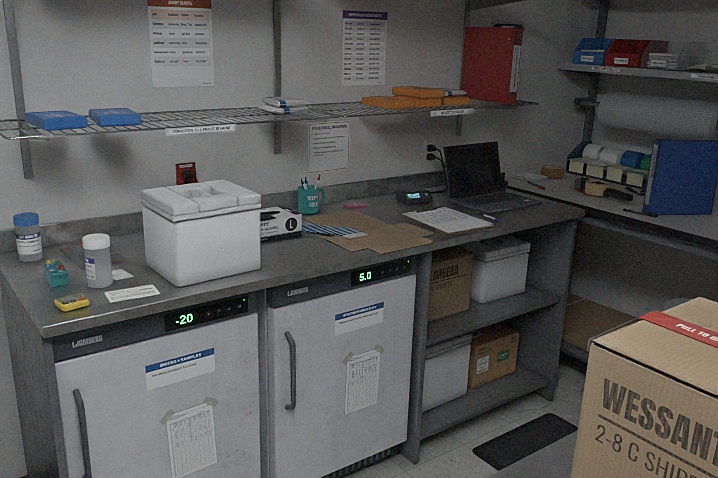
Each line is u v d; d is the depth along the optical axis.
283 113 2.196
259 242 1.933
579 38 3.401
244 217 1.879
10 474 2.246
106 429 1.789
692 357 0.916
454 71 2.955
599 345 0.962
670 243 2.558
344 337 2.211
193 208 1.774
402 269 2.284
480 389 2.907
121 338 1.746
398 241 2.245
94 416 1.758
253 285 1.873
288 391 2.129
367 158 2.794
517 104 2.725
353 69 2.634
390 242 2.231
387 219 2.506
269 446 2.208
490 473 2.518
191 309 1.842
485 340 2.913
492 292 2.802
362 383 2.315
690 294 3.266
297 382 2.142
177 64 2.216
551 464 1.184
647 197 2.677
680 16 3.093
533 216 2.605
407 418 2.508
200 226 1.801
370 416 2.385
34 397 1.838
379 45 2.678
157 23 2.143
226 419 2.014
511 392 2.891
